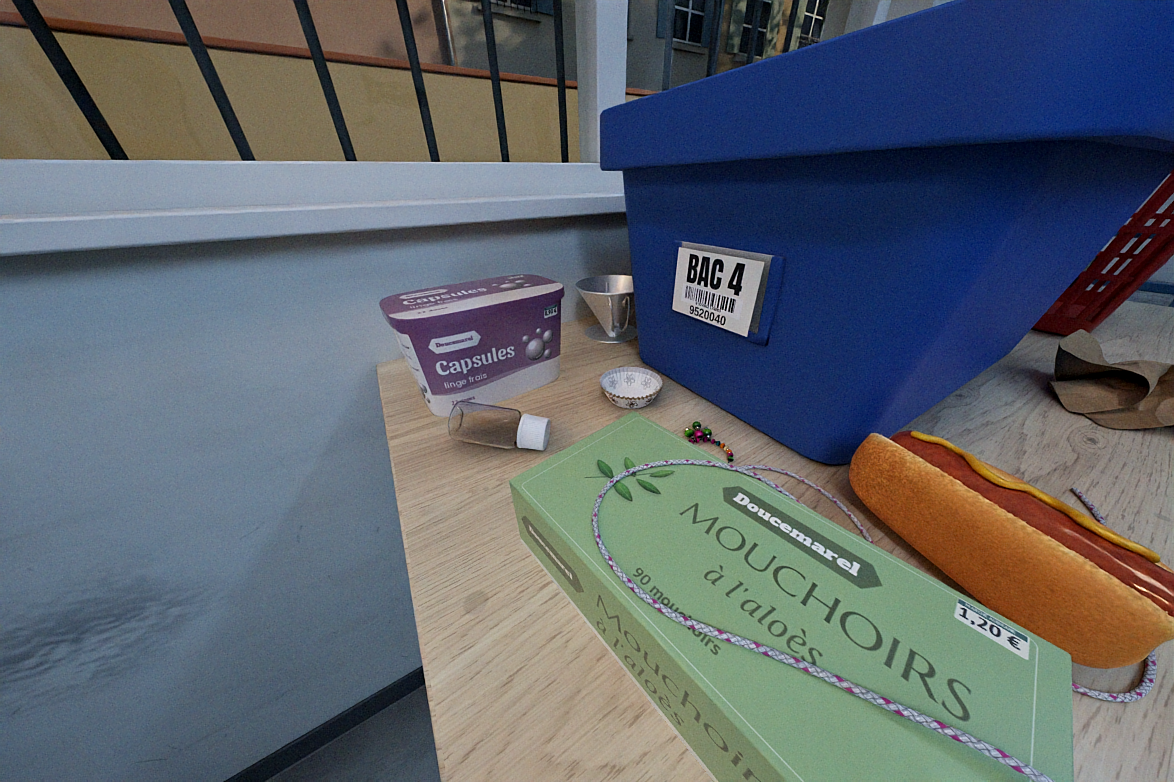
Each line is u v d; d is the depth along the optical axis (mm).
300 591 612
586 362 494
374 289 467
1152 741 155
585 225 581
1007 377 433
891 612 145
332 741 821
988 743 111
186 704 596
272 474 504
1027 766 102
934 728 111
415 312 325
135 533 452
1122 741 155
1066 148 159
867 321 229
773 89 209
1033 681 124
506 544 246
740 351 329
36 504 393
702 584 157
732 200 279
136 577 474
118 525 439
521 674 181
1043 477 290
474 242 505
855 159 203
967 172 169
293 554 575
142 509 444
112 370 377
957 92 149
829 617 144
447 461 322
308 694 729
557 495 203
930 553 217
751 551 170
